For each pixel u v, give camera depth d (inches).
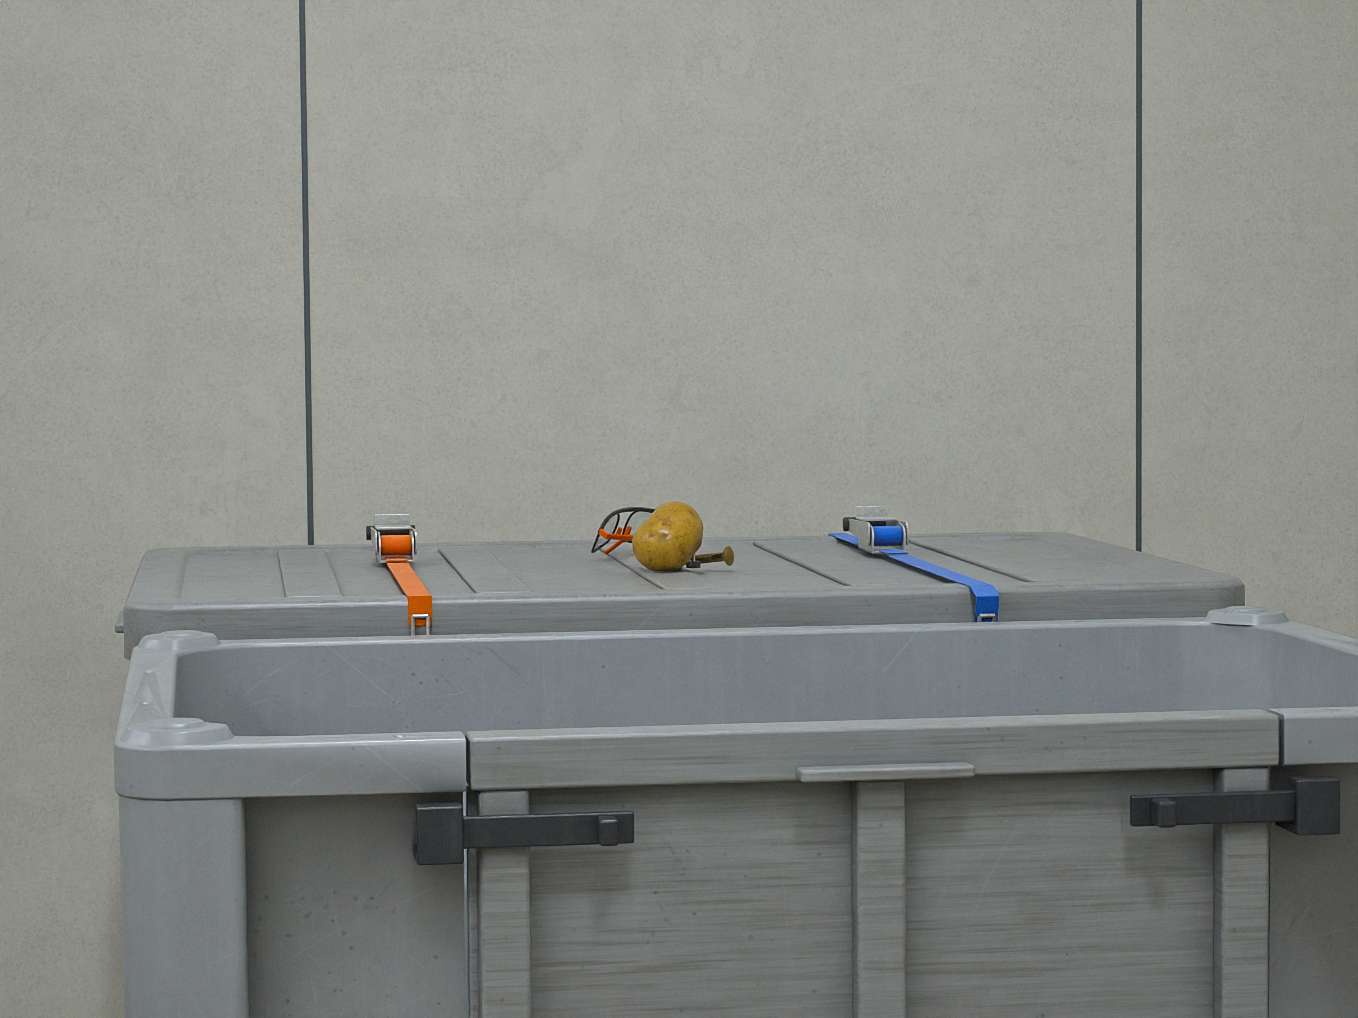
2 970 168.54
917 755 99.34
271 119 167.64
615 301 170.72
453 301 169.54
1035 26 172.88
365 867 98.37
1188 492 175.70
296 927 98.20
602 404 170.97
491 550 160.67
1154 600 135.58
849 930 100.59
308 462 168.99
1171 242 174.67
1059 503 174.74
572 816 97.43
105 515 167.77
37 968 168.78
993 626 130.16
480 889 97.86
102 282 166.98
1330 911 103.09
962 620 134.49
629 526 155.77
